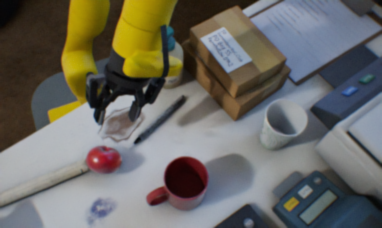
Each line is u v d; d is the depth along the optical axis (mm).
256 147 741
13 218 678
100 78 542
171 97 799
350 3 912
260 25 889
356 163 634
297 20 895
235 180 708
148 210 682
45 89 1325
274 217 674
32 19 1879
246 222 647
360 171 636
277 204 651
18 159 734
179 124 767
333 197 643
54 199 694
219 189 700
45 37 1821
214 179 710
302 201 647
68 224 672
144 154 736
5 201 676
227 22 738
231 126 764
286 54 846
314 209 635
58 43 1802
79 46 968
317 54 845
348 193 694
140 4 462
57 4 1927
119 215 679
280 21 894
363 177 638
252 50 704
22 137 1560
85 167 705
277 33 876
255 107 785
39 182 689
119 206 687
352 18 897
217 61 694
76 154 738
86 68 966
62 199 694
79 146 746
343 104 658
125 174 716
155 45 504
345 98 670
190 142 748
